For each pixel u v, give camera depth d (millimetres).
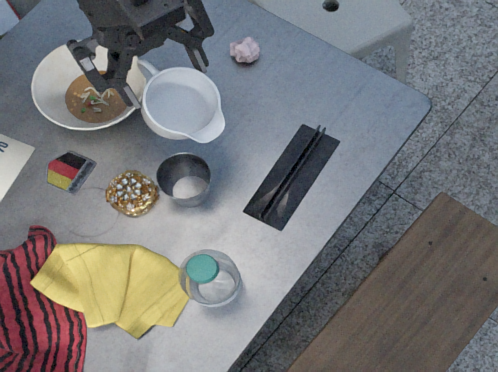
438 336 1007
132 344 795
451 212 1072
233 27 938
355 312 1020
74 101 882
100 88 613
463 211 1072
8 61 922
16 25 942
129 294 803
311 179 856
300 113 893
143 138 883
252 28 937
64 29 938
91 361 788
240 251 831
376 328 1012
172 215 847
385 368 992
